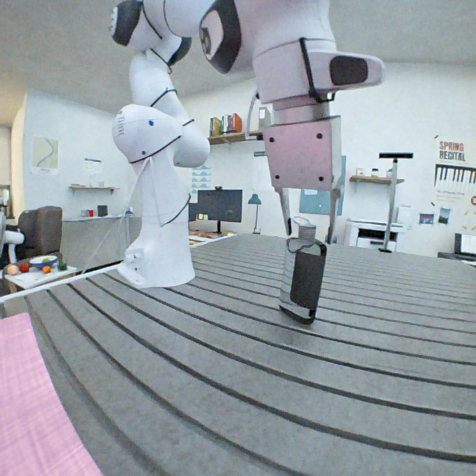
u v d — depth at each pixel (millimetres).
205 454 104
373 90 1303
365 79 111
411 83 1135
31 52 950
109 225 2802
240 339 247
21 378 124
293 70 131
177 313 301
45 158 1780
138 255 395
